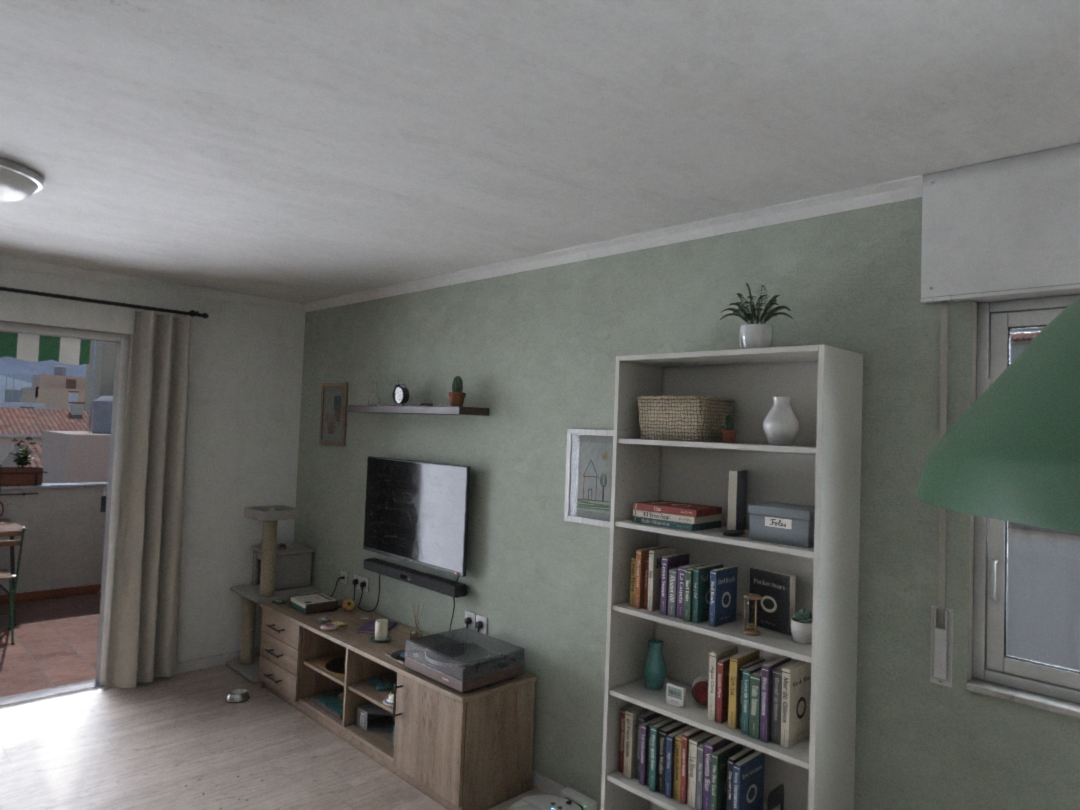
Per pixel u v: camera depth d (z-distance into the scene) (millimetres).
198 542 4674
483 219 2876
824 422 2130
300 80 1754
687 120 1895
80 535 6435
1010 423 282
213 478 4742
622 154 2145
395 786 3264
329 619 4051
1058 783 1933
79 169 2464
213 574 4741
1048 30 1423
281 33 1543
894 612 2251
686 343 2857
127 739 3631
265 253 3619
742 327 2426
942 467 315
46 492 6255
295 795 3153
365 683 3747
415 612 4047
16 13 1504
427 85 1755
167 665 4435
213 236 3316
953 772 2111
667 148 2087
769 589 2404
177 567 4465
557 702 3242
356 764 3459
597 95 1773
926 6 1360
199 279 4382
